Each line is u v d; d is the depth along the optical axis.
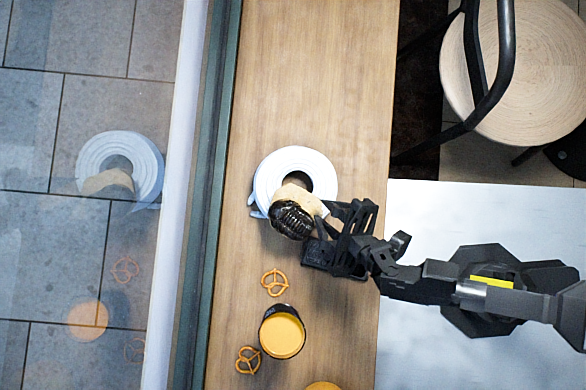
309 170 1.044
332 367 1.058
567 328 0.723
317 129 1.110
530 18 1.273
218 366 1.052
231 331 1.060
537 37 1.269
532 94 1.253
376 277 0.856
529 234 1.171
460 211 1.172
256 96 1.113
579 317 0.721
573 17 1.276
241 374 1.051
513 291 0.755
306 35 1.131
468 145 1.705
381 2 1.144
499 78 0.858
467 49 1.075
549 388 1.136
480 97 1.044
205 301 1.040
